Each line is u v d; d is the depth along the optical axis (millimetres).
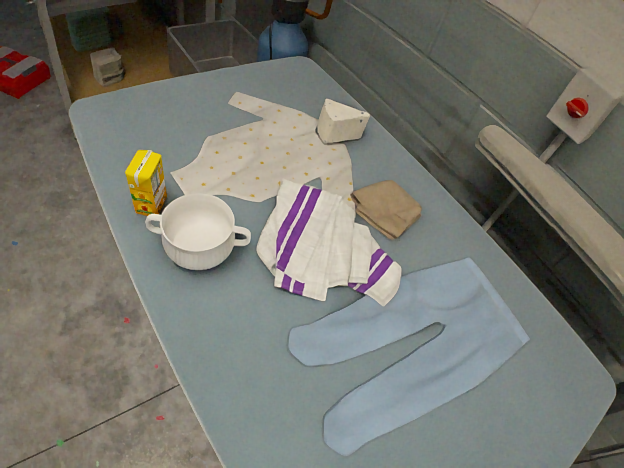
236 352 542
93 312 1374
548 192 689
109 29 2085
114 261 1517
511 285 724
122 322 1379
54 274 1422
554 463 526
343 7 1139
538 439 546
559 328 686
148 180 572
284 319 588
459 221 798
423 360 591
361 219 742
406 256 712
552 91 736
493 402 572
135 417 1198
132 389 1249
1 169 1652
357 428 509
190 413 1248
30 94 1995
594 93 618
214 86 902
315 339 576
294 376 539
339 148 852
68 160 1770
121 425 1172
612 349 805
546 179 714
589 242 640
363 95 1224
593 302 817
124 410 1202
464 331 637
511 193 888
